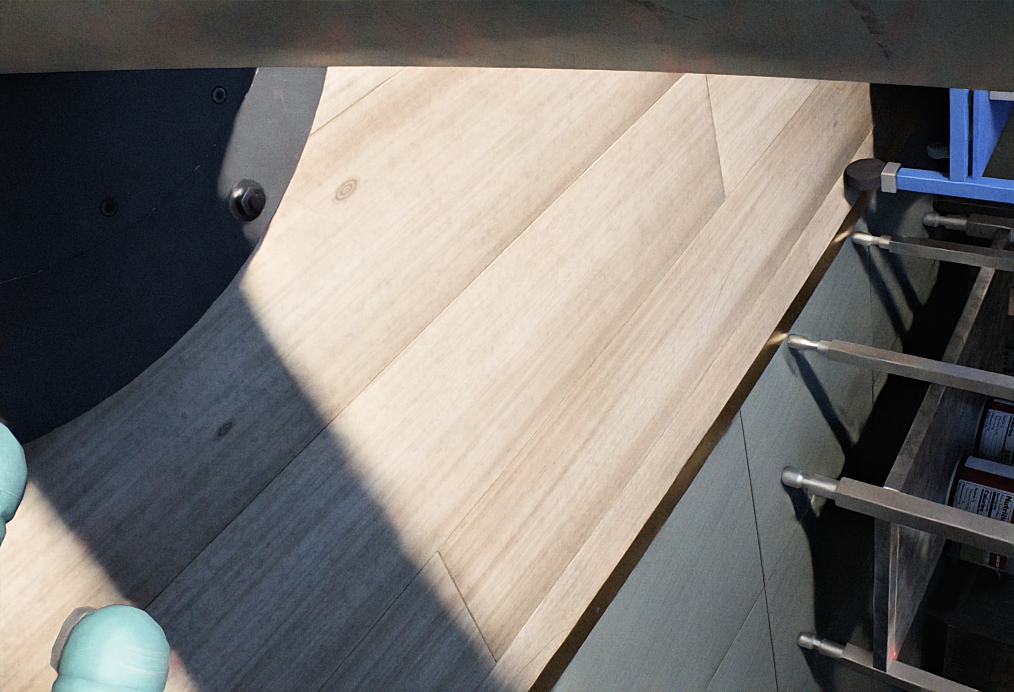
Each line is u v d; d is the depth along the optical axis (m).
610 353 1.001
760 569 1.558
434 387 0.782
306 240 0.641
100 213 0.370
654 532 1.176
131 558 0.574
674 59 0.118
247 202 0.527
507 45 0.128
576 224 0.901
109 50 0.194
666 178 1.025
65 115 0.349
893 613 1.624
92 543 0.549
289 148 0.554
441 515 0.823
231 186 0.526
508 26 0.120
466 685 0.909
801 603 1.813
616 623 1.150
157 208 0.491
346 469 0.717
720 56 0.111
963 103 1.287
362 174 0.670
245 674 0.671
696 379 1.188
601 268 0.953
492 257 0.809
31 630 0.524
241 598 0.655
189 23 0.156
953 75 0.098
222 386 0.608
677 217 1.062
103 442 0.544
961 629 3.077
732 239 1.193
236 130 0.521
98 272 0.470
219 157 0.516
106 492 0.551
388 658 0.803
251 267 0.609
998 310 1.900
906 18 0.085
